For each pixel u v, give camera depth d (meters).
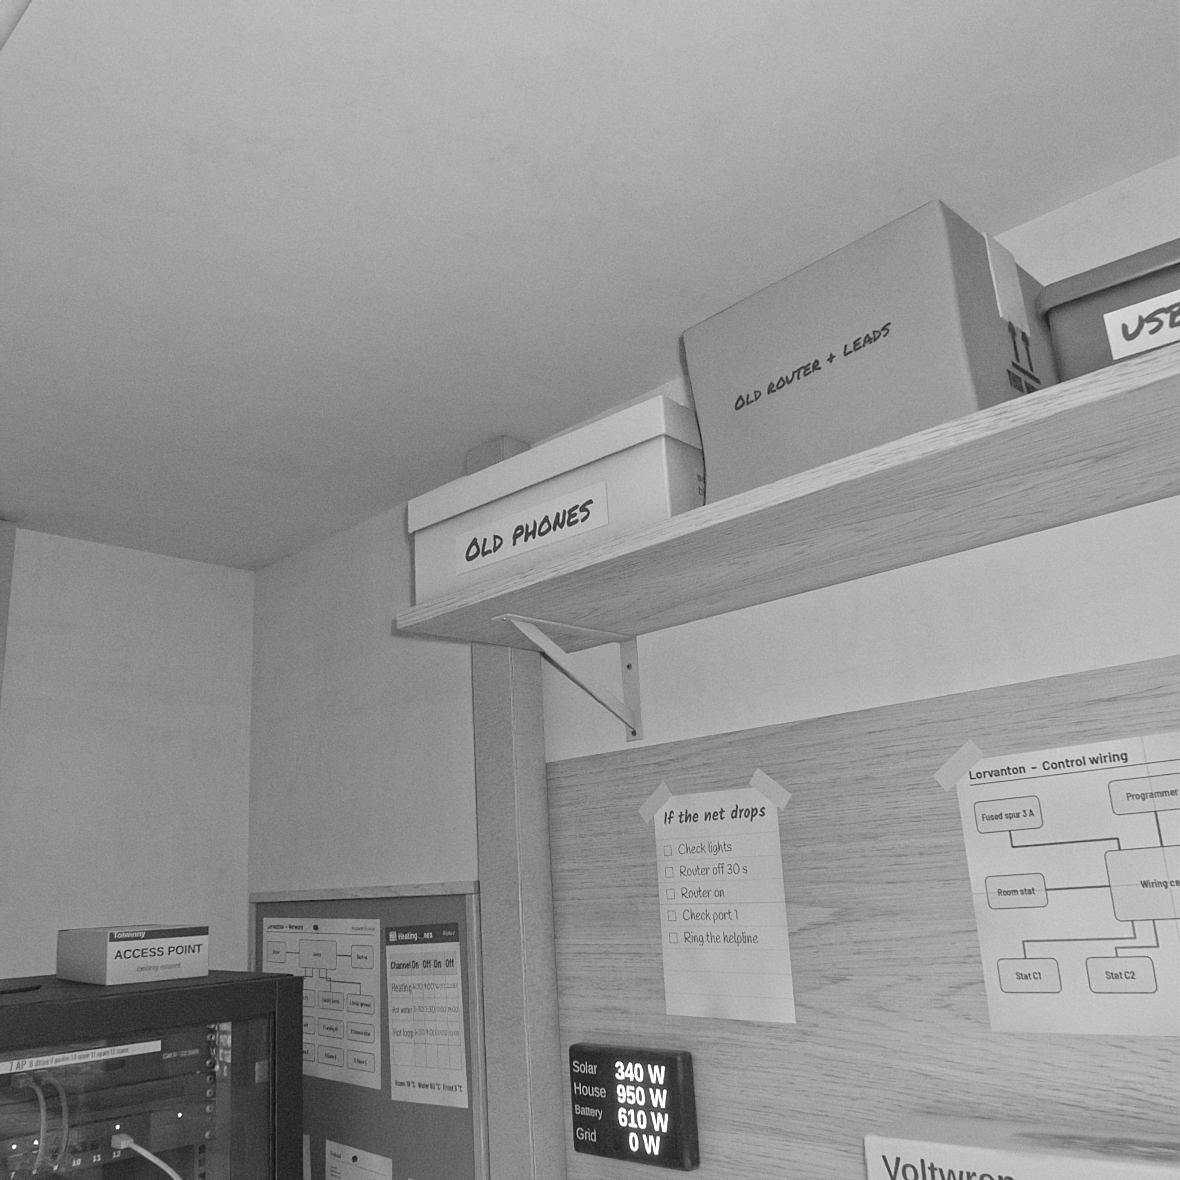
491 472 0.983
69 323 0.956
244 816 1.625
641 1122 0.977
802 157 0.795
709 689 1.052
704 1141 0.952
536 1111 1.047
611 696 1.094
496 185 0.807
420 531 1.047
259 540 1.587
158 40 0.642
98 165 0.751
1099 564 0.809
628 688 1.125
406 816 1.356
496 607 0.974
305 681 1.576
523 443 1.266
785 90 0.723
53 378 1.055
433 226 0.853
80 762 1.459
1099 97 0.743
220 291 0.924
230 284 0.914
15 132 0.710
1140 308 0.618
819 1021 0.893
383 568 1.480
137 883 1.478
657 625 1.086
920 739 0.872
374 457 1.308
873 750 0.900
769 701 1.001
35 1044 0.971
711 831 1.002
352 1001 1.363
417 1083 1.250
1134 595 0.787
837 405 0.742
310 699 1.558
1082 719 0.784
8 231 0.817
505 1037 1.079
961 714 0.850
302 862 1.506
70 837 1.425
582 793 1.127
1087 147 0.798
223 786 1.611
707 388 0.841
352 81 0.690
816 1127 0.878
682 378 1.144
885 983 0.858
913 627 0.910
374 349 1.044
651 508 0.850
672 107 0.734
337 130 0.735
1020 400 0.629
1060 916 0.771
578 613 1.016
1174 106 0.755
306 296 0.942
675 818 1.034
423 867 1.316
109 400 1.111
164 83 0.678
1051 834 0.785
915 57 0.698
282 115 0.716
